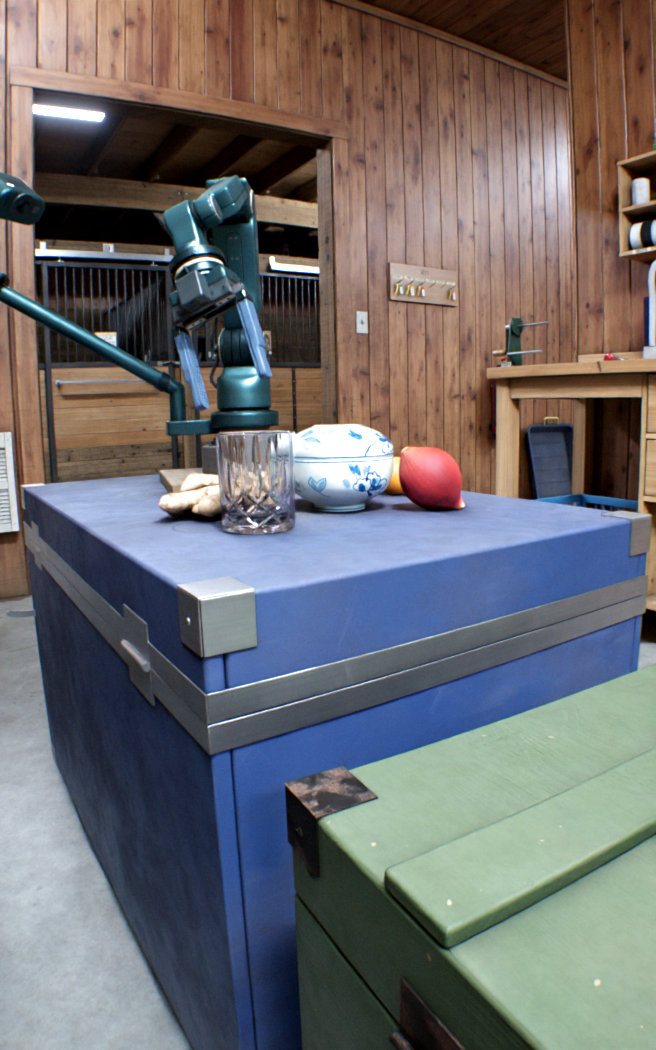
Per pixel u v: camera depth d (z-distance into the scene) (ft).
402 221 11.377
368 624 1.670
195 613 1.431
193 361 2.554
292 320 36.528
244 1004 1.623
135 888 2.495
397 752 1.787
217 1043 1.828
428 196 11.592
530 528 2.138
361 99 10.607
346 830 1.123
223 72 9.317
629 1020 0.698
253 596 1.477
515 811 1.156
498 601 1.924
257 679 1.516
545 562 2.020
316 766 1.642
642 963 0.781
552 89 12.899
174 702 1.646
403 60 10.919
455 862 0.969
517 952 0.823
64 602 2.953
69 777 3.682
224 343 3.408
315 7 9.905
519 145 12.592
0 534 8.693
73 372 19.760
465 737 1.446
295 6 9.726
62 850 3.558
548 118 12.931
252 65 9.532
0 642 7.091
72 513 2.711
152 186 20.308
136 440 21.101
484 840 1.020
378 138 10.888
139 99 8.698
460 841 1.021
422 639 1.772
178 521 2.438
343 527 2.235
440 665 1.822
